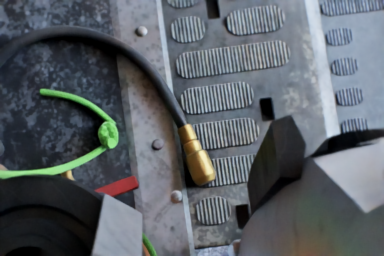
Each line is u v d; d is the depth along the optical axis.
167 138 0.813
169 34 0.837
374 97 0.916
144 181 0.807
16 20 0.838
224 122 0.820
